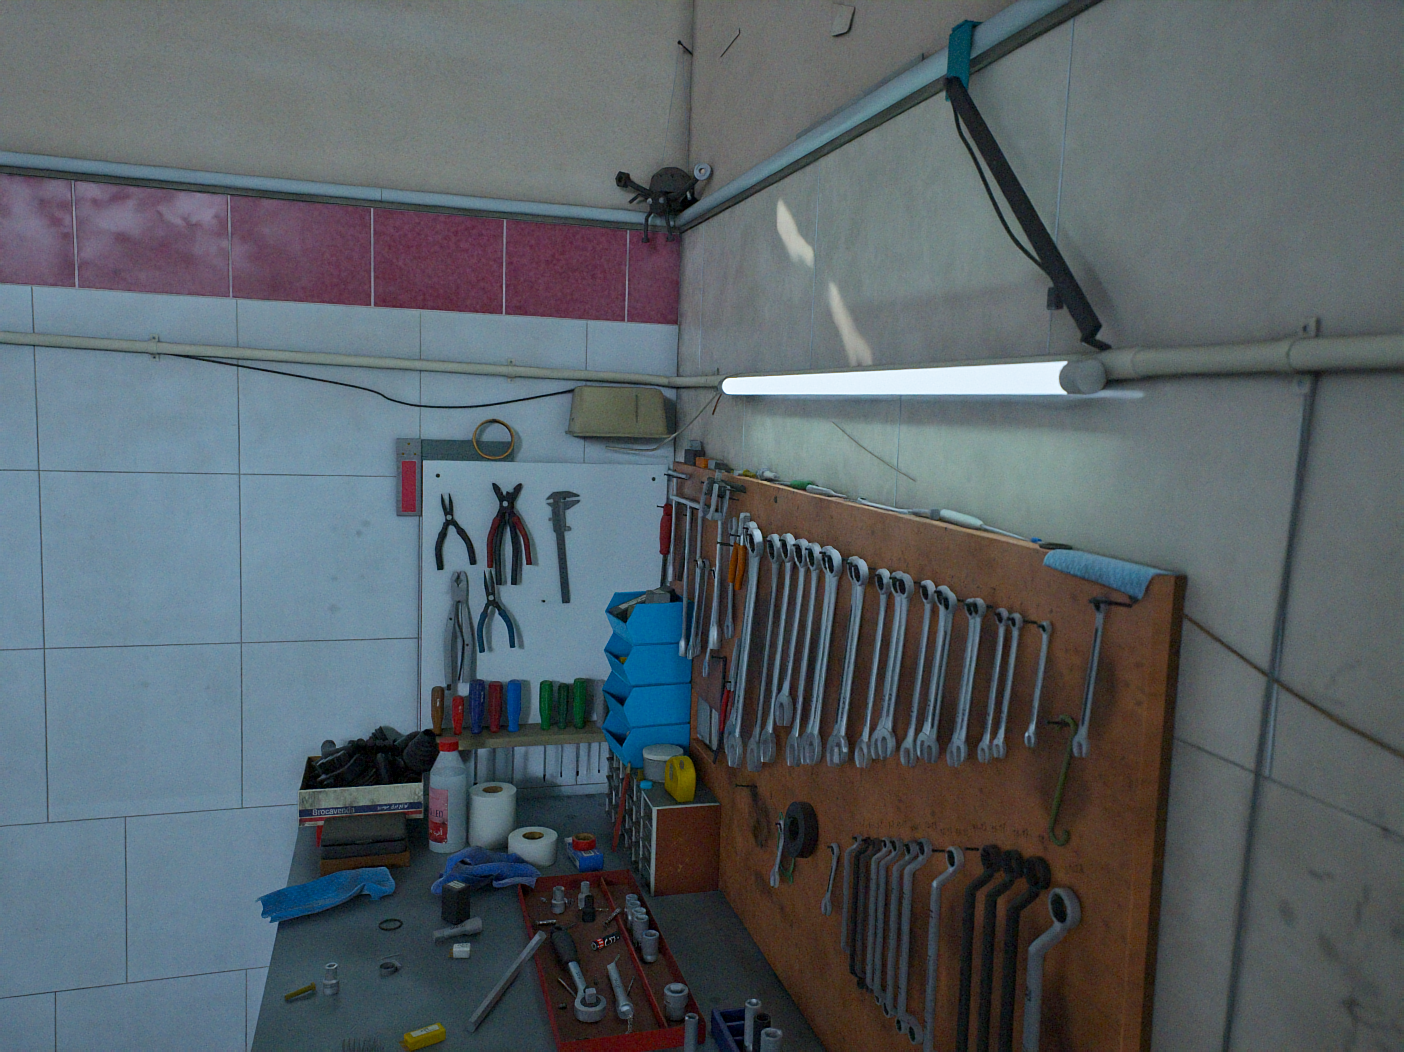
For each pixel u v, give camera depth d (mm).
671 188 2198
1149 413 883
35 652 2048
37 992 2118
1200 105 833
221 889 2188
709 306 2093
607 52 2220
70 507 2036
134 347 2014
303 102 2076
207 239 2047
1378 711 683
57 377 2006
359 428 2159
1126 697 863
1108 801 884
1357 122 701
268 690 2169
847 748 1302
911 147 1286
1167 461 863
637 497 2310
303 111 2078
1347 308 705
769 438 1759
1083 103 970
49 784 2081
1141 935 865
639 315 2287
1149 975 874
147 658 2102
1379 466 682
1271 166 766
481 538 2229
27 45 1948
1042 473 1025
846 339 1465
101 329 2017
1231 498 798
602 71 2222
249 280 2074
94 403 2027
